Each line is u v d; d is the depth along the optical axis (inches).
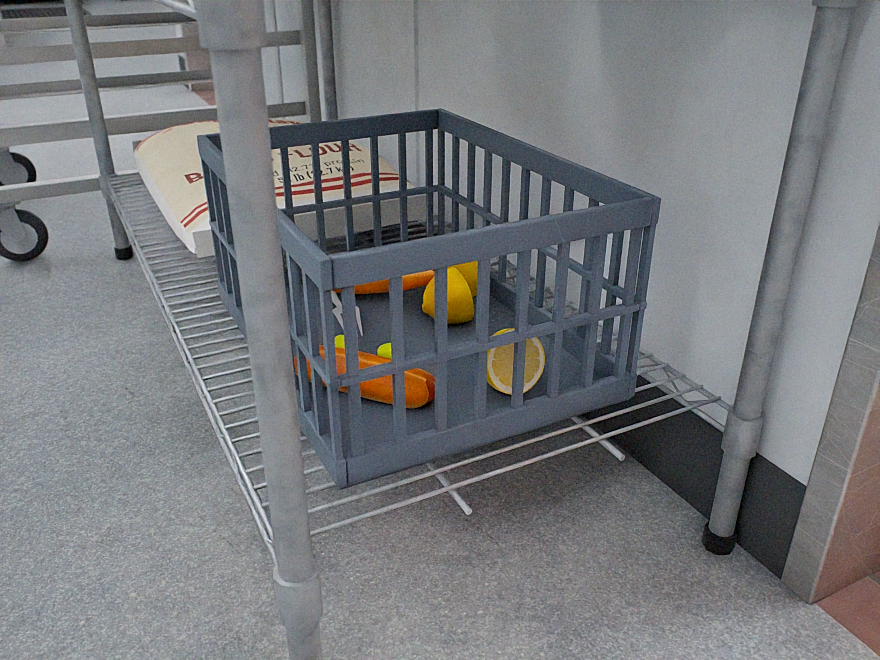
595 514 32.88
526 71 37.73
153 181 45.13
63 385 42.15
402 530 32.04
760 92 25.91
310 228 39.72
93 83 52.20
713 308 29.96
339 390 28.90
